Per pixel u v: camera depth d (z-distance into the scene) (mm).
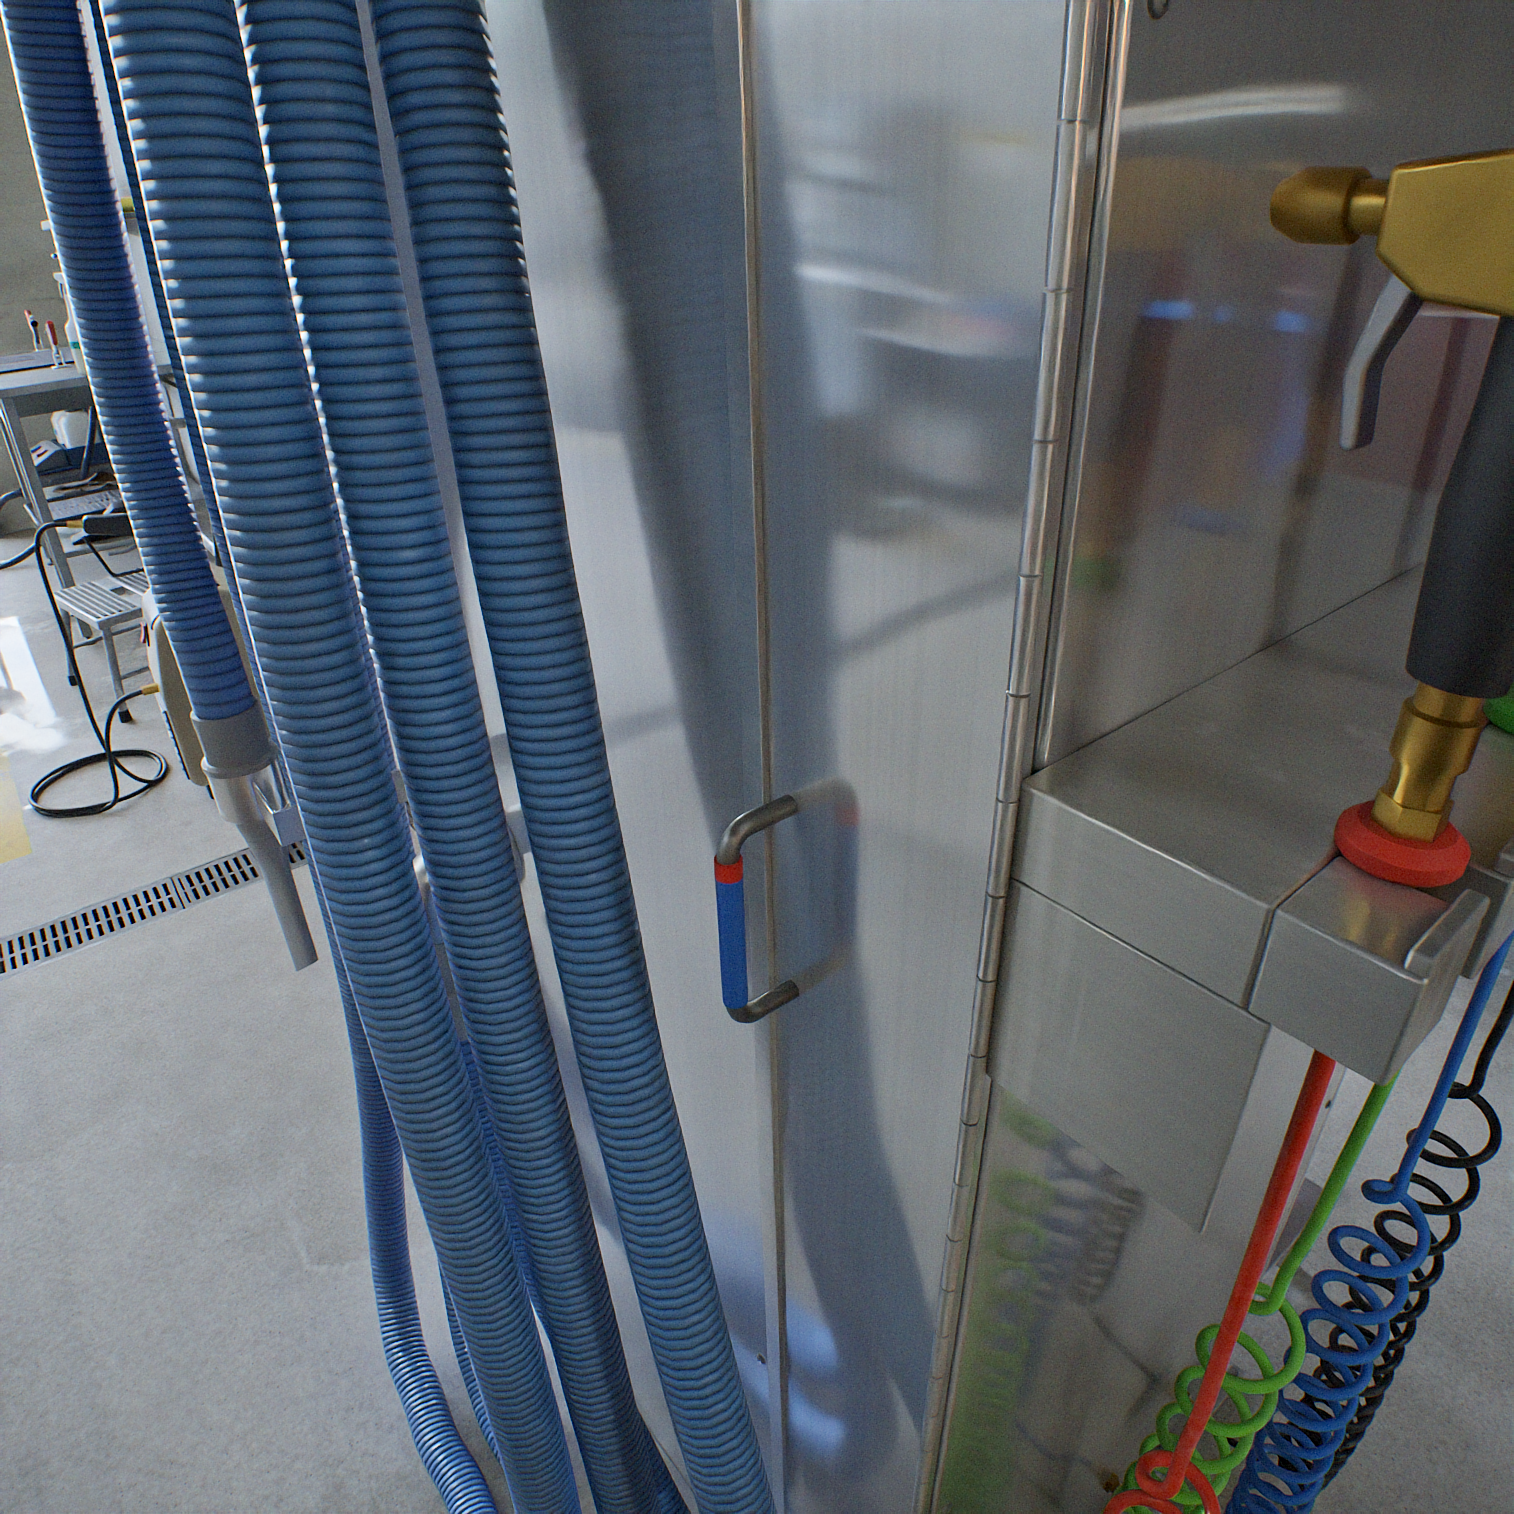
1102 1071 355
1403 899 280
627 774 581
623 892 529
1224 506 365
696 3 335
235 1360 1225
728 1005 479
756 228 350
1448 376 460
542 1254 629
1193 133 276
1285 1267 543
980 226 279
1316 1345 680
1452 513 248
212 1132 1546
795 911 483
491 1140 889
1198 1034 315
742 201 346
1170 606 367
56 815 2378
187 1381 1200
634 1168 558
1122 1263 669
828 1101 520
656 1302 576
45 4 577
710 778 506
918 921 409
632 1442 699
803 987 501
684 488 440
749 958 536
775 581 410
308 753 470
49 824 2357
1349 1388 683
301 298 415
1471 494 242
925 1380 538
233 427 408
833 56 298
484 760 517
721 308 380
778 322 358
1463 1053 557
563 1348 658
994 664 331
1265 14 277
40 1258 1348
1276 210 259
